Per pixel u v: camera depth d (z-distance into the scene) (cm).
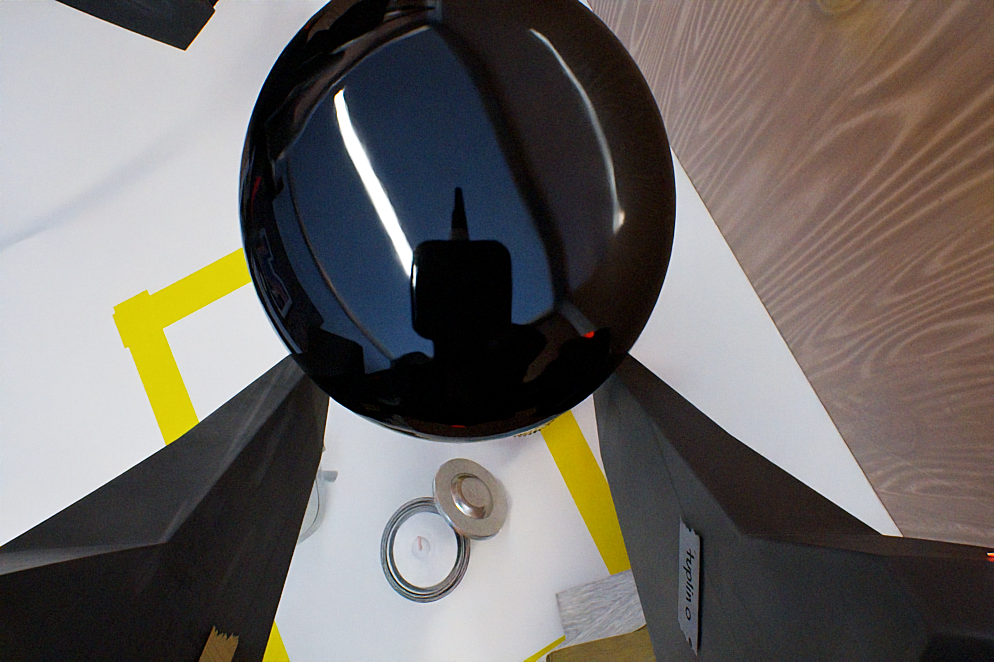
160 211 45.2
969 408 30.5
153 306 43.8
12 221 45.2
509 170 8.3
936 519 36.5
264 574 9.8
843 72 28.5
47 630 5.6
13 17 48.3
